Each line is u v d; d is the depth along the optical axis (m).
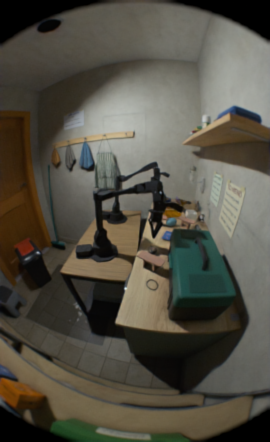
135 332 0.435
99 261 0.867
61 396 0.105
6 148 1.019
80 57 0.577
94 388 0.295
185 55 0.575
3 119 0.775
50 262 1.731
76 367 0.636
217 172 0.785
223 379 0.221
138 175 1.471
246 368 0.165
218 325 0.347
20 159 1.292
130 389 0.465
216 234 0.776
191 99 0.945
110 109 1.146
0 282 1.045
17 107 0.840
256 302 0.292
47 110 1.185
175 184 1.438
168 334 0.400
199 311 0.340
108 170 1.436
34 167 1.511
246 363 0.182
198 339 0.409
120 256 0.924
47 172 1.648
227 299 0.303
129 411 0.099
